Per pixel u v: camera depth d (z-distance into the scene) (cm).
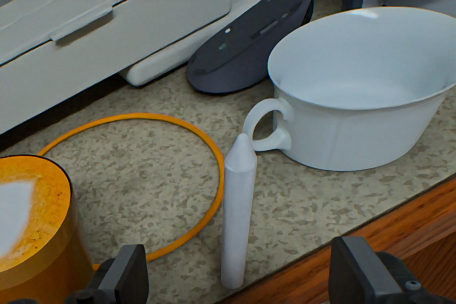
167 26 32.5
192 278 24.2
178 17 32.3
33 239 16.4
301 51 26.6
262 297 22.2
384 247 22.1
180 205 27.7
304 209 24.6
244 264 21.4
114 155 32.7
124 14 30.6
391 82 26.6
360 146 23.2
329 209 24.1
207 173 28.6
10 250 16.5
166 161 30.5
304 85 28.6
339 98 28.1
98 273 13.4
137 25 31.5
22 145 37.4
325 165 25.3
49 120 38.4
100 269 13.7
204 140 30.2
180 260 25.2
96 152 33.6
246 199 17.2
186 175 29.1
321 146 24.3
